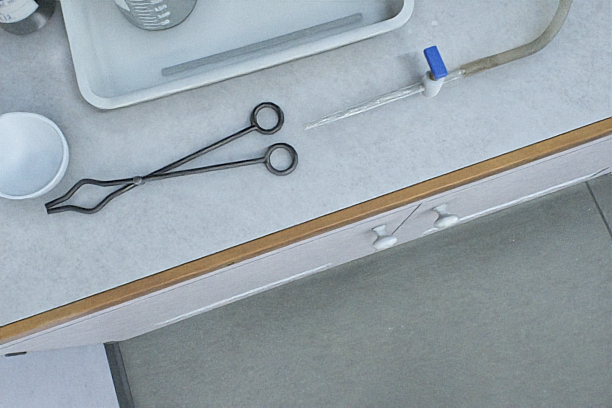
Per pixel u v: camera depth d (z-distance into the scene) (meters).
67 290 0.475
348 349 1.234
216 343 1.250
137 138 0.502
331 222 0.477
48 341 0.752
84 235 0.485
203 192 0.488
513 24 0.509
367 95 0.501
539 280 1.247
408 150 0.488
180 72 0.511
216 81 0.500
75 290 0.475
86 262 0.480
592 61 0.498
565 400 1.190
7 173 0.489
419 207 0.709
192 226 0.482
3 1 0.473
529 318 1.230
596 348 1.210
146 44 0.519
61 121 0.509
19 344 0.683
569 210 1.278
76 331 0.750
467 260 1.264
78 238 0.485
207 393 1.228
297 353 1.237
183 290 0.716
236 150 0.496
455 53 0.506
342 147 0.491
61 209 0.482
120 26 0.524
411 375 1.216
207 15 0.522
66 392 0.969
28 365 0.877
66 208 0.482
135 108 0.509
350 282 1.265
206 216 0.484
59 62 0.522
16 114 0.476
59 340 0.784
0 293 0.477
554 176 0.900
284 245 0.494
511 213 1.282
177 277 0.473
